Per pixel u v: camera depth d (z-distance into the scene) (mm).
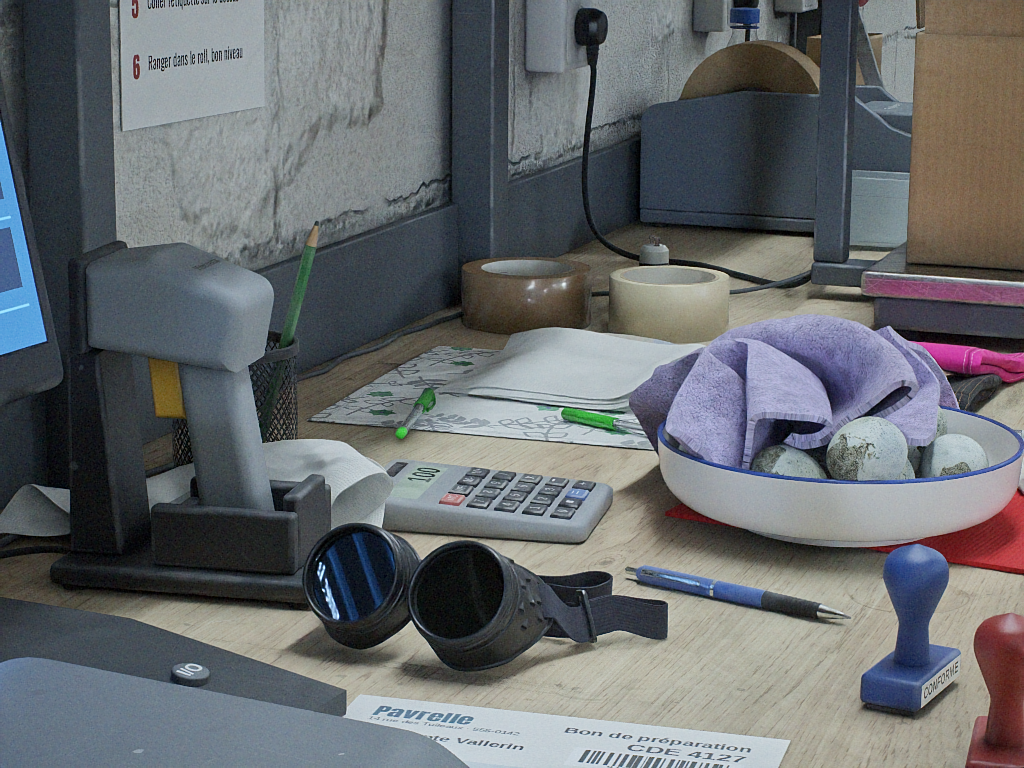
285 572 1298
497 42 2103
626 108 2618
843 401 1447
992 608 1304
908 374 1370
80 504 1329
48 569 1361
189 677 1103
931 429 1428
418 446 1644
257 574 1301
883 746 1103
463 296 2052
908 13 3971
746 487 1369
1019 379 1855
